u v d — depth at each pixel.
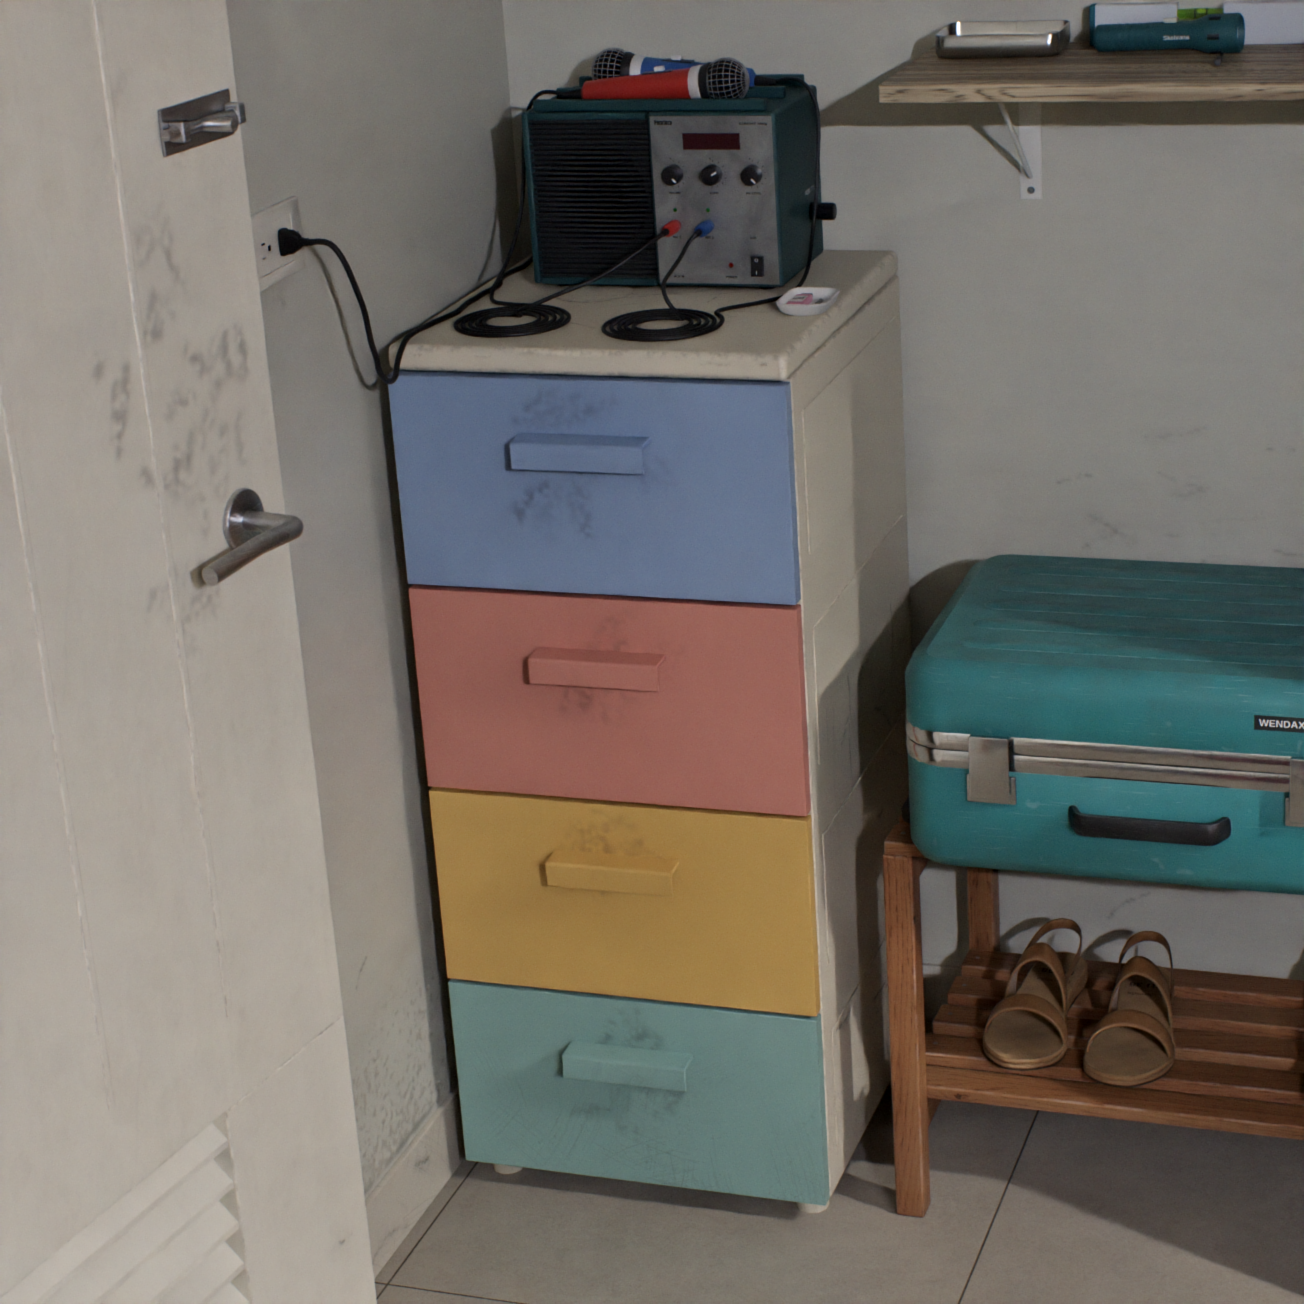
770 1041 3.003
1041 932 3.251
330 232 2.805
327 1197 2.507
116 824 2.173
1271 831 2.716
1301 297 3.009
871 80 3.077
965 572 3.247
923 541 3.251
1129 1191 3.104
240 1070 2.362
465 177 3.115
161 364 2.161
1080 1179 3.134
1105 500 3.161
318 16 2.752
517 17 3.184
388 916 3.036
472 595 2.927
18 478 2.023
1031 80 2.788
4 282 1.990
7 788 2.052
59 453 2.064
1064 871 2.809
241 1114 2.370
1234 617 2.834
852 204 3.134
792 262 2.976
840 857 3.021
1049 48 2.901
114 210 2.090
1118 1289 2.931
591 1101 3.107
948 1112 3.287
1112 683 2.721
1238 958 3.309
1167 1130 3.218
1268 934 3.285
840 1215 3.097
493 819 3.017
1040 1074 3.088
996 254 3.101
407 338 2.855
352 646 2.910
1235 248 3.013
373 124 2.884
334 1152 2.509
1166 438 3.113
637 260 2.995
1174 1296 2.913
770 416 2.747
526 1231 3.108
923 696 2.790
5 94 1.969
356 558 2.906
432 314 3.052
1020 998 3.116
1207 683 2.695
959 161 3.077
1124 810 2.759
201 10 2.158
